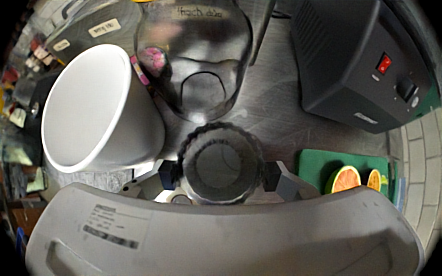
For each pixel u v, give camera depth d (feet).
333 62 0.380
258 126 0.646
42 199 2.387
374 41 0.190
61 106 0.213
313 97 0.532
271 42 0.782
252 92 0.683
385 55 0.196
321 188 0.557
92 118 0.374
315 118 0.675
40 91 0.617
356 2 0.165
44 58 0.396
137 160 0.361
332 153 0.597
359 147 0.658
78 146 0.281
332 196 0.173
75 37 0.359
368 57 0.241
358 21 0.199
